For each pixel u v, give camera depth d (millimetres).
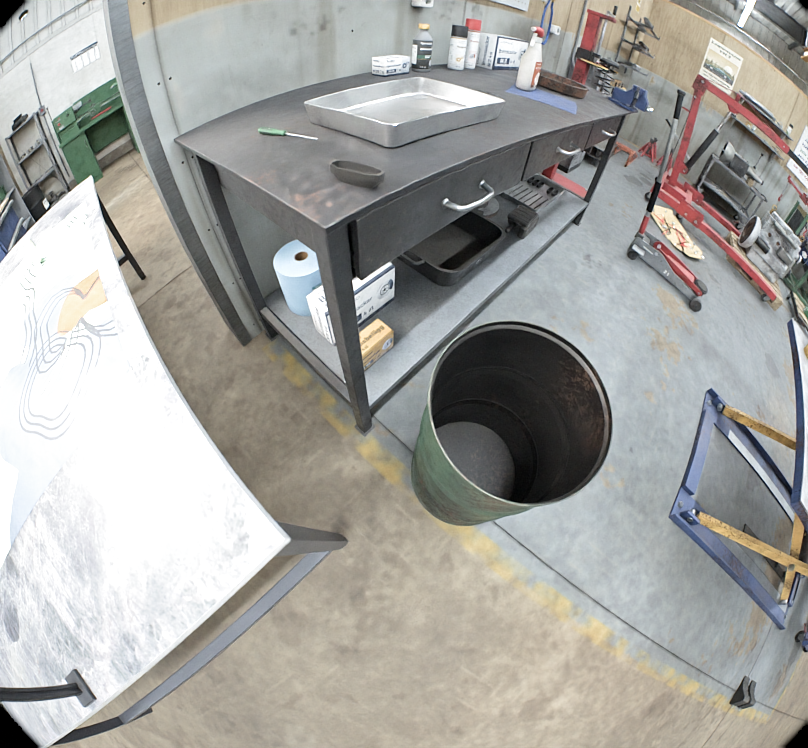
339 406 1206
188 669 515
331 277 502
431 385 615
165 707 502
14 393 353
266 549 319
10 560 187
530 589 907
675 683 606
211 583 288
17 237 926
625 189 2376
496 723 638
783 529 892
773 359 1529
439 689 721
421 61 814
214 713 556
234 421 1144
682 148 1938
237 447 1095
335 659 761
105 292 497
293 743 548
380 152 460
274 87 668
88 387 390
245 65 551
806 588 609
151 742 346
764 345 1588
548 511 1046
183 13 303
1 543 192
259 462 1077
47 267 550
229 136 523
